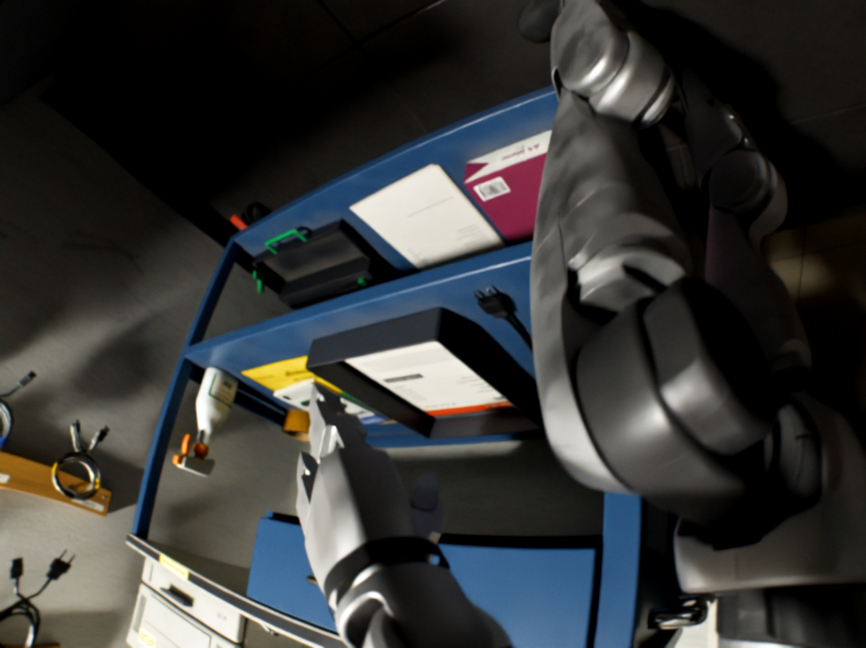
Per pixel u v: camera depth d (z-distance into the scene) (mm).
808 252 948
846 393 1601
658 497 194
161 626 554
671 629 505
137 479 803
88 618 618
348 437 248
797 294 1098
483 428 856
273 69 750
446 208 865
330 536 200
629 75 327
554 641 269
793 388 334
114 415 791
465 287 543
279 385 888
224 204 1098
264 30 671
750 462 188
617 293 254
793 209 847
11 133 642
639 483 194
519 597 303
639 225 256
